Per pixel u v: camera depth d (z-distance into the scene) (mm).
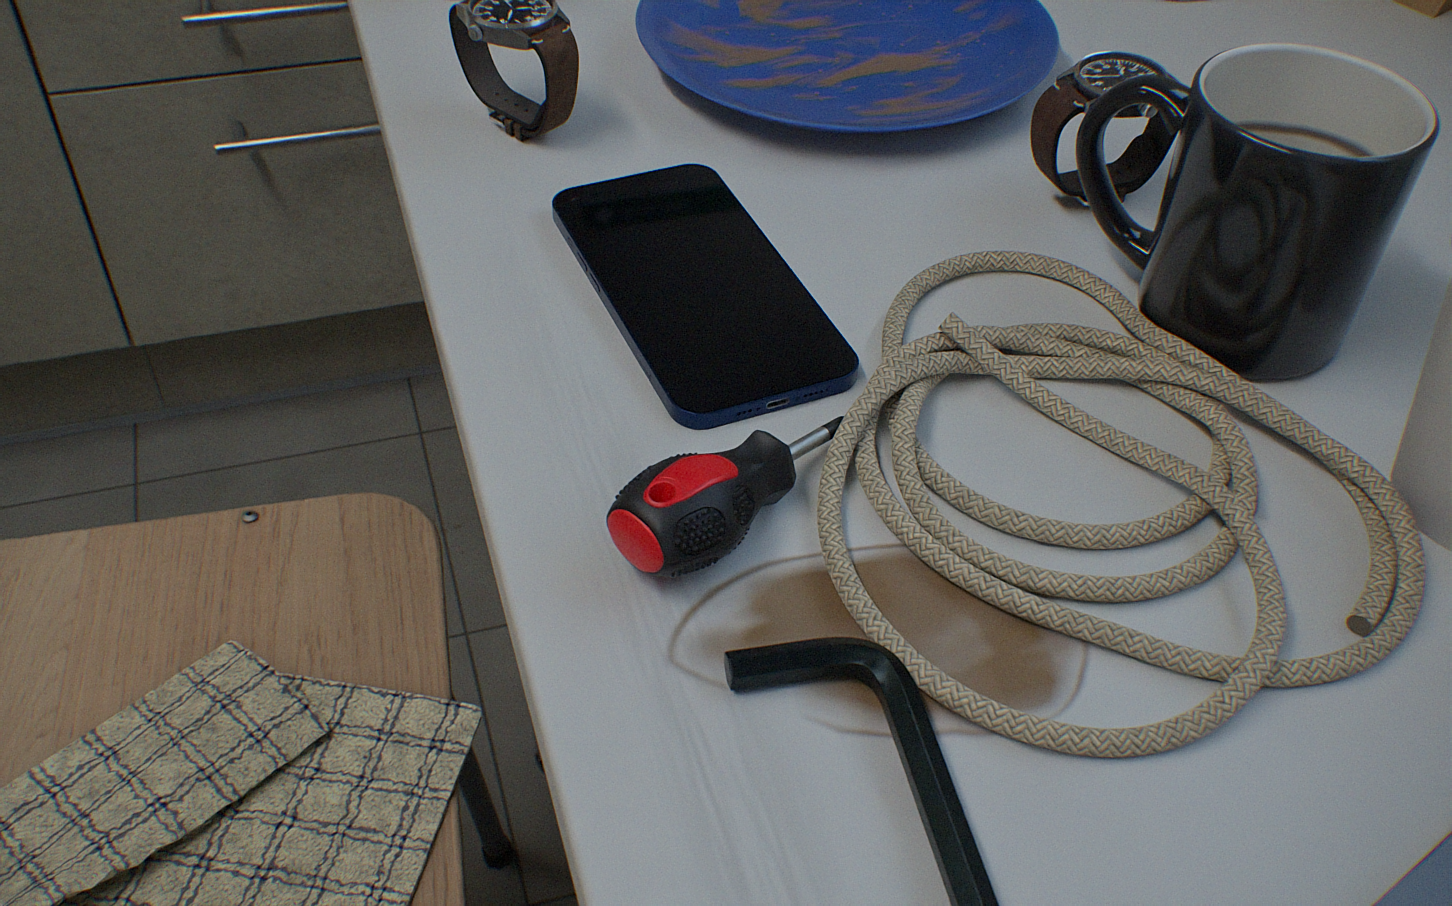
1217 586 432
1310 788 379
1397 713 398
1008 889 355
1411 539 431
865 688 399
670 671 403
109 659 757
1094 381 503
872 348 514
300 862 667
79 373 1494
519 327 517
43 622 774
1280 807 374
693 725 389
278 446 1535
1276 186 449
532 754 1251
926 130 629
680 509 407
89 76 1220
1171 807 374
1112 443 470
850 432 459
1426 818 373
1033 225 575
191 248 1361
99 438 1536
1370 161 437
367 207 1388
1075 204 588
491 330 515
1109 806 373
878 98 637
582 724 388
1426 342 525
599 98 642
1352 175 440
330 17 1248
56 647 762
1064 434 482
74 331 1385
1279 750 388
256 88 1272
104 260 1365
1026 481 464
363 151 1346
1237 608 426
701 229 550
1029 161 612
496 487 456
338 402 1590
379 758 711
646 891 352
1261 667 391
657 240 544
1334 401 498
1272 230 459
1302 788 379
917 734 374
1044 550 441
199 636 770
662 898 351
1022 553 440
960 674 404
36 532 1432
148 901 651
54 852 659
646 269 530
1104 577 423
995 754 385
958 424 484
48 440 1532
